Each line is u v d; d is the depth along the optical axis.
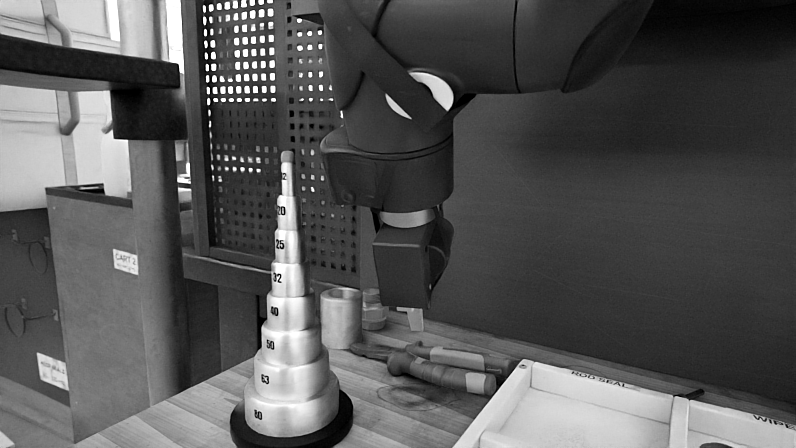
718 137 0.488
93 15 1.355
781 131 0.463
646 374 0.545
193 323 1.129
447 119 0.352
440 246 0.424
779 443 0.400
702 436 0.423
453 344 0.607
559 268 0.585
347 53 0.325
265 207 0.914
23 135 1.249
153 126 0.774
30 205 1.278
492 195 0.611
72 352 1.320
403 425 0.439
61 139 1.323
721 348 0.515
